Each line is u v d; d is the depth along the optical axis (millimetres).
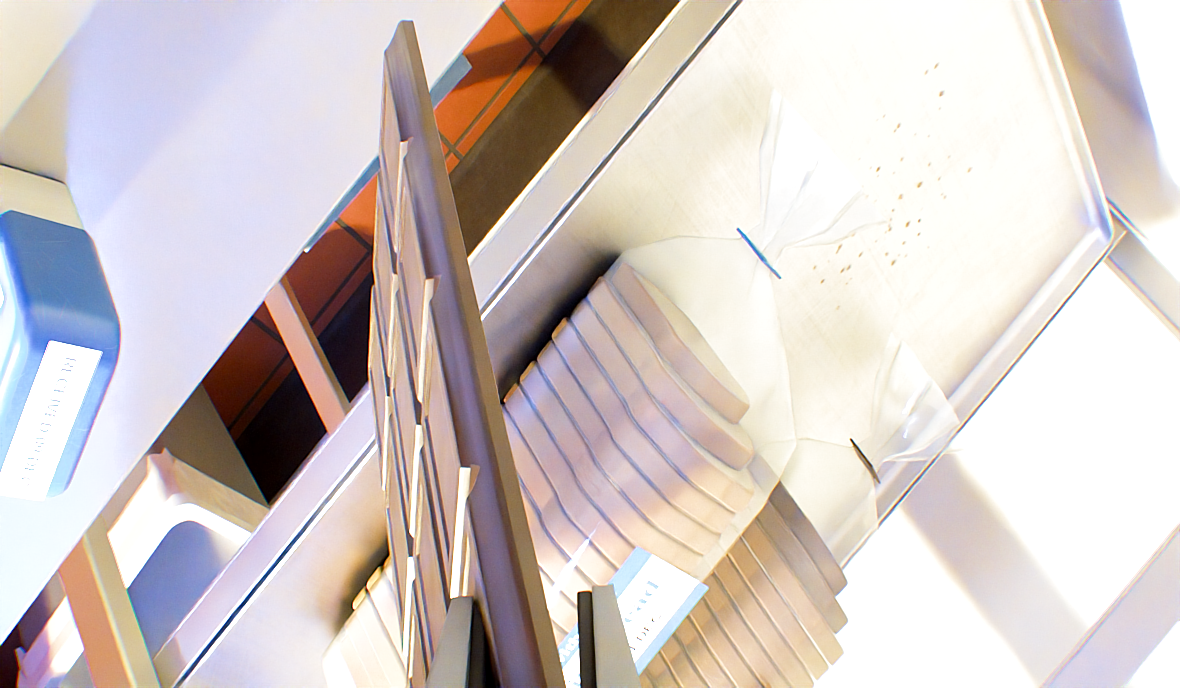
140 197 514
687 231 777
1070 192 974
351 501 747
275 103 525
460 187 1819
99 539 770
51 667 1464
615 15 1781
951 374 1014
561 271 741
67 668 1466
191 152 516
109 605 732
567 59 1798
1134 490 1263
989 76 851
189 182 522
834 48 763
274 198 547
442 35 550
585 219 730
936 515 1357
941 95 835
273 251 561
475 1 550
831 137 801
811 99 775
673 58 688
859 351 932
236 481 1608
